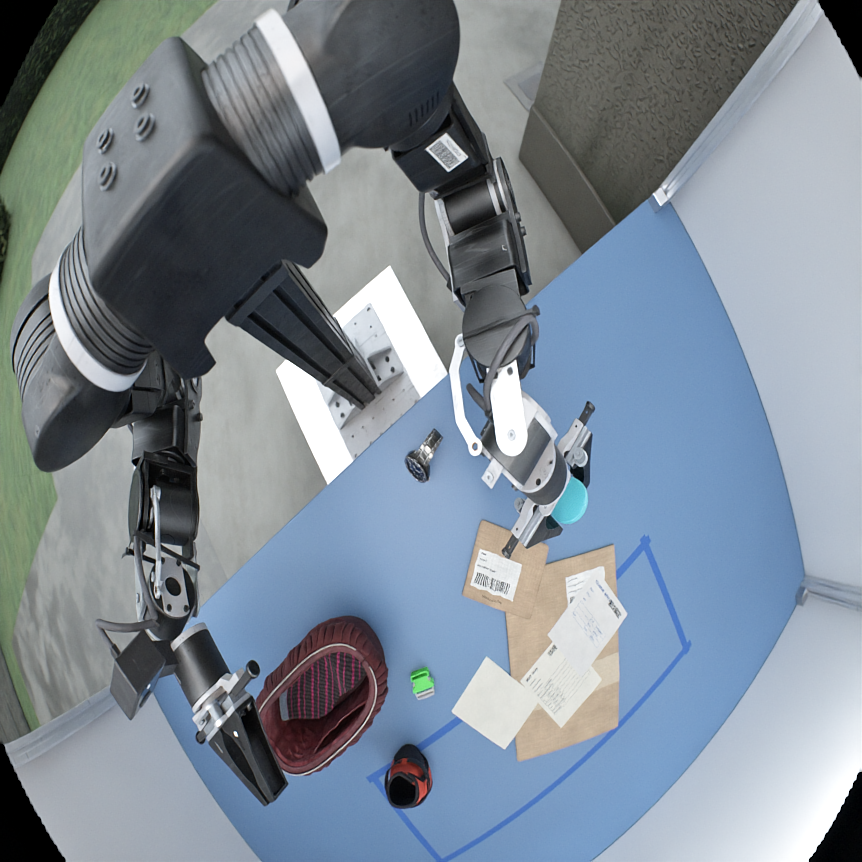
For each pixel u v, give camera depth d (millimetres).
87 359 159
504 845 558
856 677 262
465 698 579
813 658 431
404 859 556
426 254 1394
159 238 144
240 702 275
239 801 561
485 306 338
